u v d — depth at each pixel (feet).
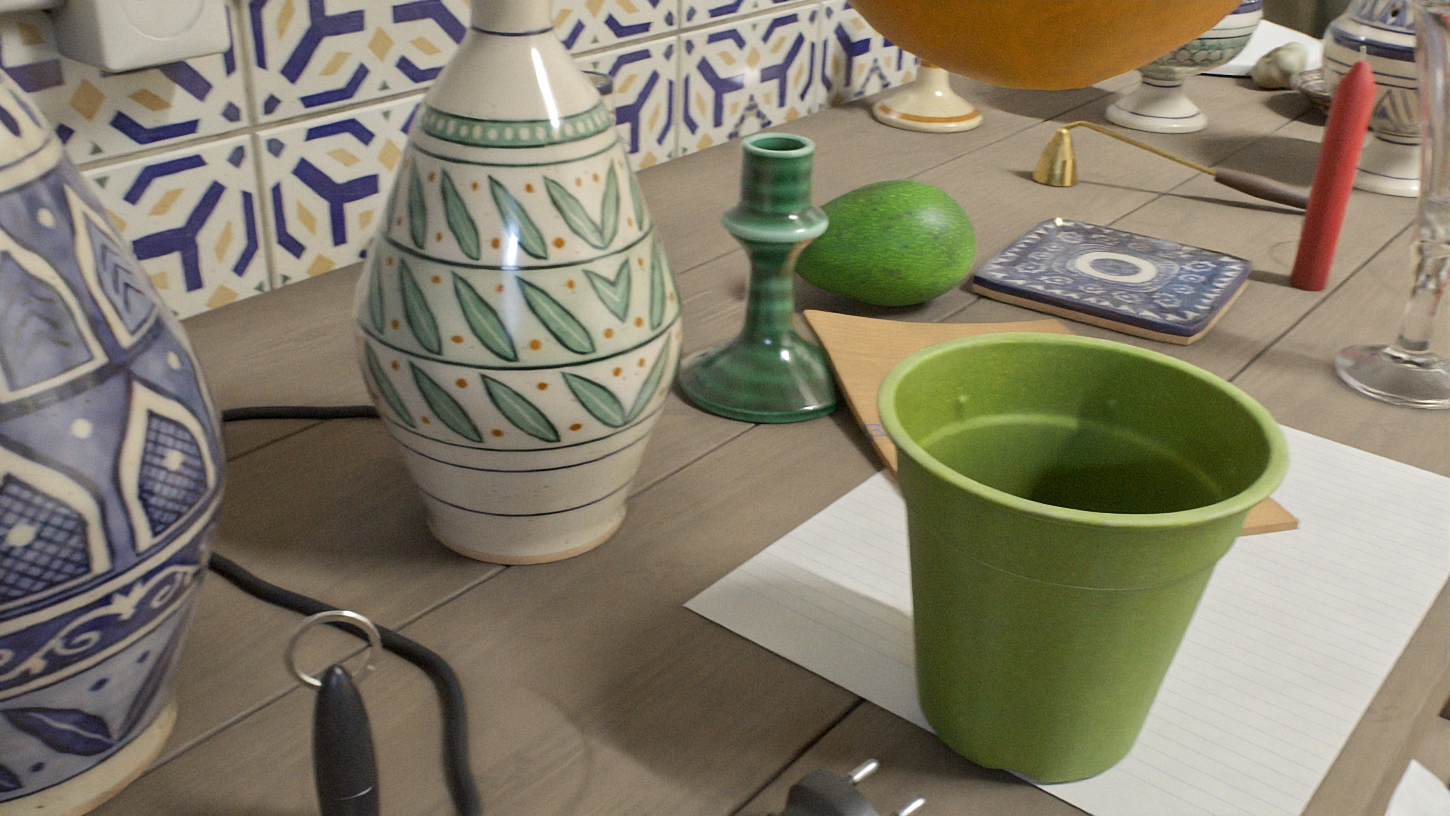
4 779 1.251
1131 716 1.386
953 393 1.495
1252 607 1.710
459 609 1.655
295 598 1.637
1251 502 1.216
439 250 1.533
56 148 1.185
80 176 1.219
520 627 1.627
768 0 3.393
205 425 1.281
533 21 1.525
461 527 1.722
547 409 1.564
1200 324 2.411
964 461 1.522
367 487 1.896
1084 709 1.349
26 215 1.122
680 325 1.700
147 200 2.272
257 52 2.344
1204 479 1.428
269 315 2.392
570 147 1.533
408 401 1.589
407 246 1.558
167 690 1.382
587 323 1.554
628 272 1.590
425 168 1.543
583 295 1.549
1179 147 3.490
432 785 1.390
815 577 1.735
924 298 2.458
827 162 3.281
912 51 0.663
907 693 1.539
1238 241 2.889
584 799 1.380
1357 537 1.863
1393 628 1.681
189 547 1.267
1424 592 1.752
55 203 1.153
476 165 1.513
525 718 1.485
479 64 1.525
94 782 1.331
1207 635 1.655
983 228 2.908
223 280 2.431
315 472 1.927
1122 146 3.481
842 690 1.544
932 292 2.442
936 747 1.466
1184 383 1.454
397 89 2.596
